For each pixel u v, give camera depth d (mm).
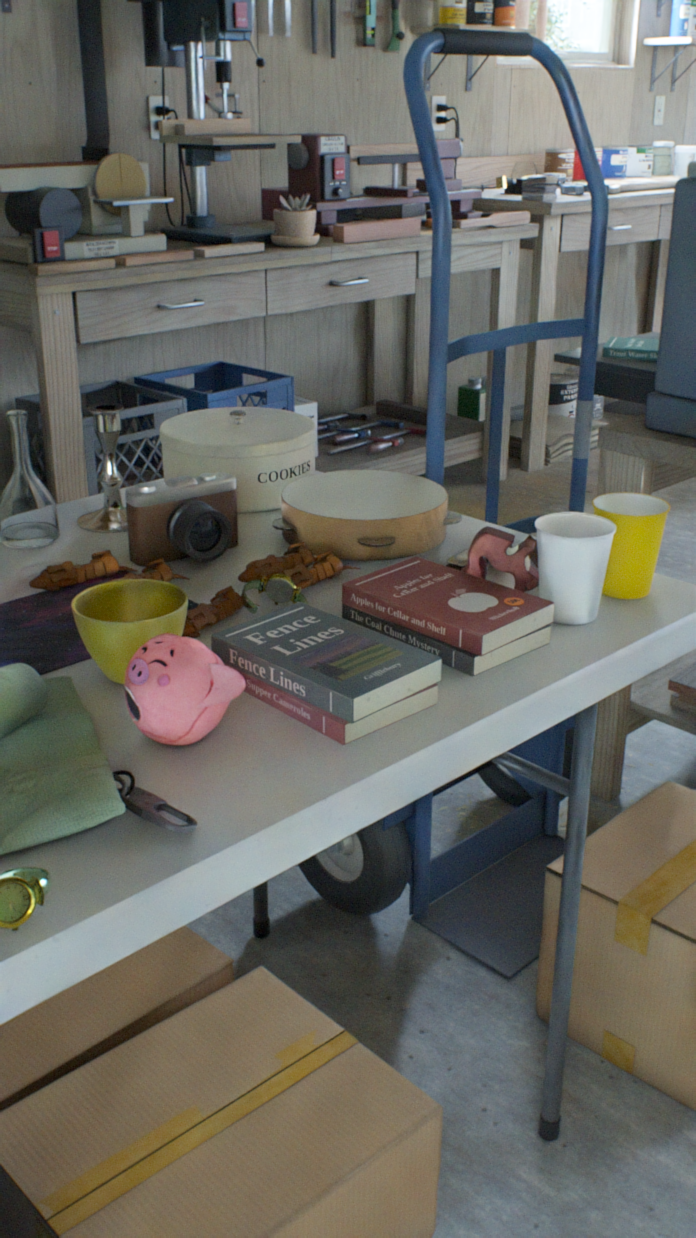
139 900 798
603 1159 1527
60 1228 1197
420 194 3592
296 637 1075
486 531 1249
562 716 1100
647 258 5464
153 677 941
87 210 3058
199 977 1568
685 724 2168
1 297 2938
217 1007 1487
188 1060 1404
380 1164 1291
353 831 933
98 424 1430
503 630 1106
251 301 3206
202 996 1573
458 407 4573
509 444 4438
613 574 1254
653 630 1193
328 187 3427
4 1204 1292
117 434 1442
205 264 3009
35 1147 1289
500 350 1745
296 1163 1272
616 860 1672
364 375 4427
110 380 3503
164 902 811
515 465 4363
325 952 1893
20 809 862
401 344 4516
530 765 1405
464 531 1459
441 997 1799
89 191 3033
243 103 3727
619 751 2266
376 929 1945
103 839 857
